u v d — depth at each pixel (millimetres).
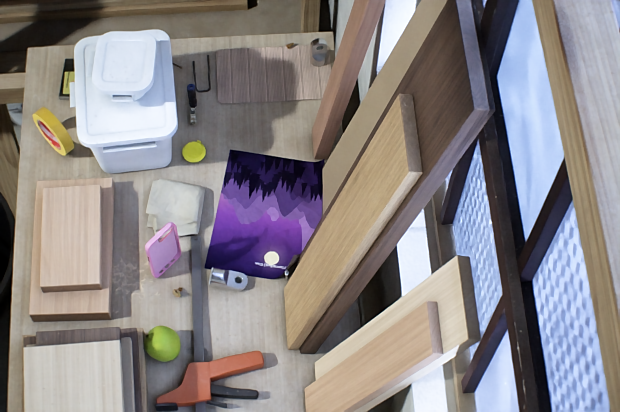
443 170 1525
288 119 2404
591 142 671
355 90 2577
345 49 2056
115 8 3115
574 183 696
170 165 2346
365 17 1919
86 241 2183
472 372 1713
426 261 1948
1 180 3236
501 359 1590
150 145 2204
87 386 1963
